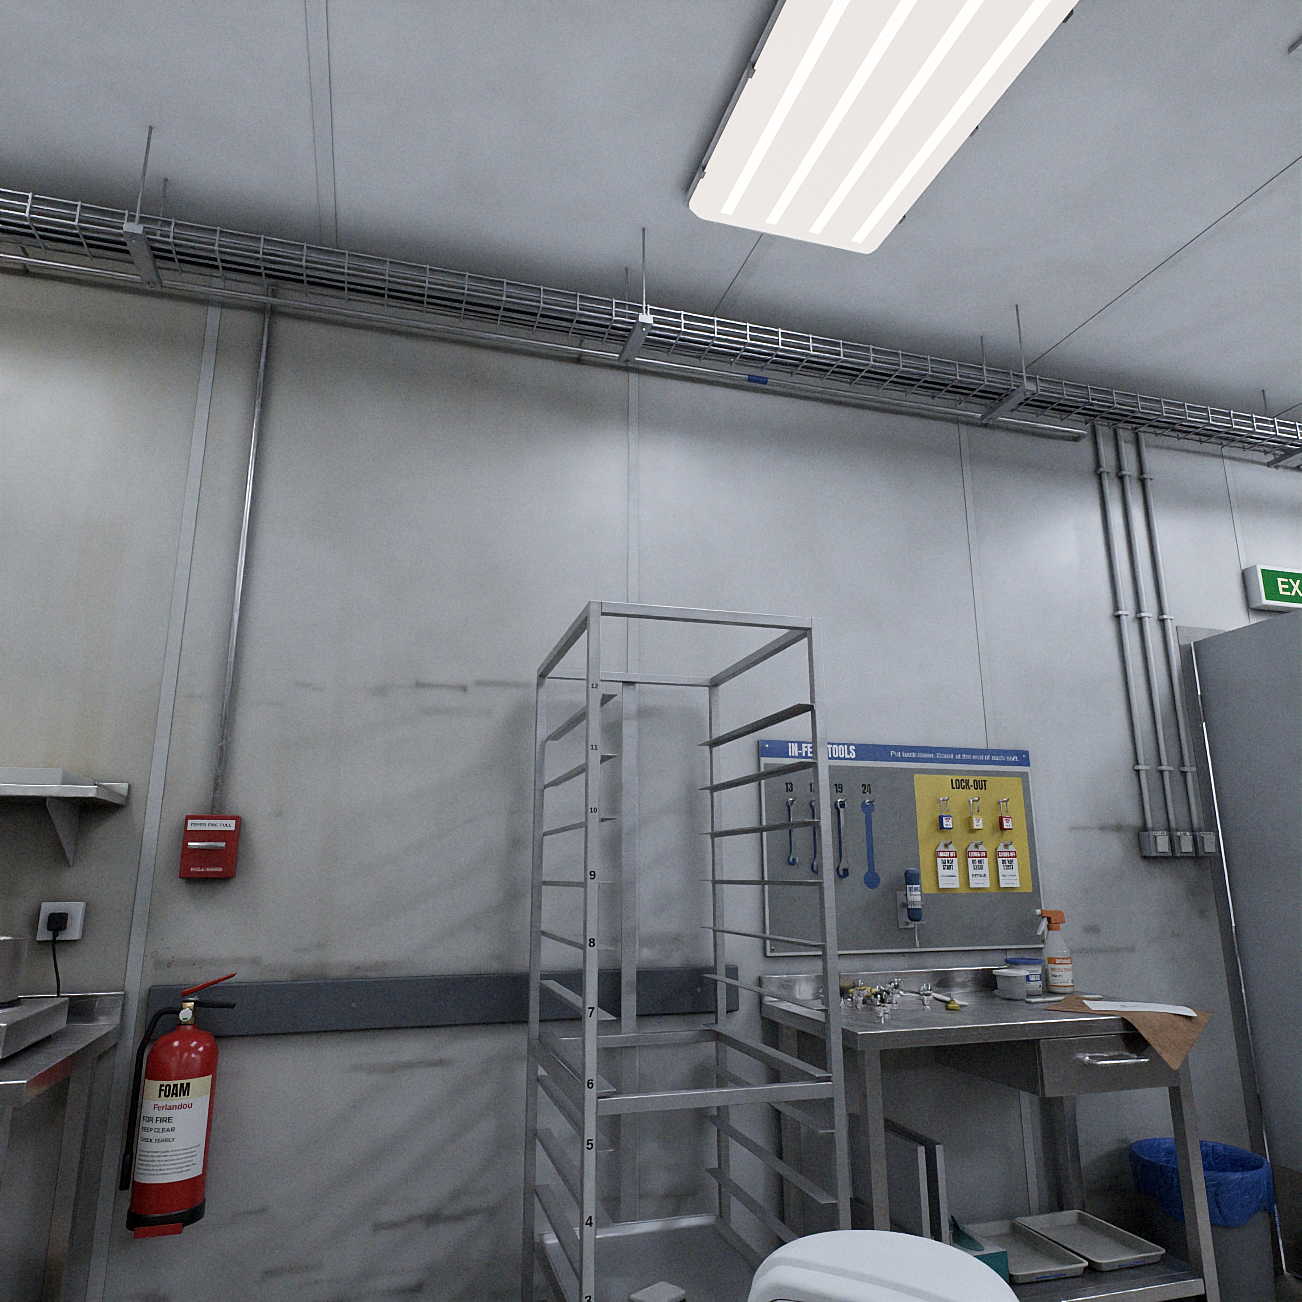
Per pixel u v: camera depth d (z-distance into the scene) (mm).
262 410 2539
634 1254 2122
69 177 2380
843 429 3106
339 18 1943
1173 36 1994
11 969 1809
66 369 2411
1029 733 3048
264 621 2414
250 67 2059
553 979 2399
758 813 2700
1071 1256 2282
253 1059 2181
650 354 2948
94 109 2170
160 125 2217
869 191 2323
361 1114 2221
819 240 2502
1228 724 3176
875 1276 1139
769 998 2559
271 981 2217
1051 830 2987
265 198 2457
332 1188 2168
